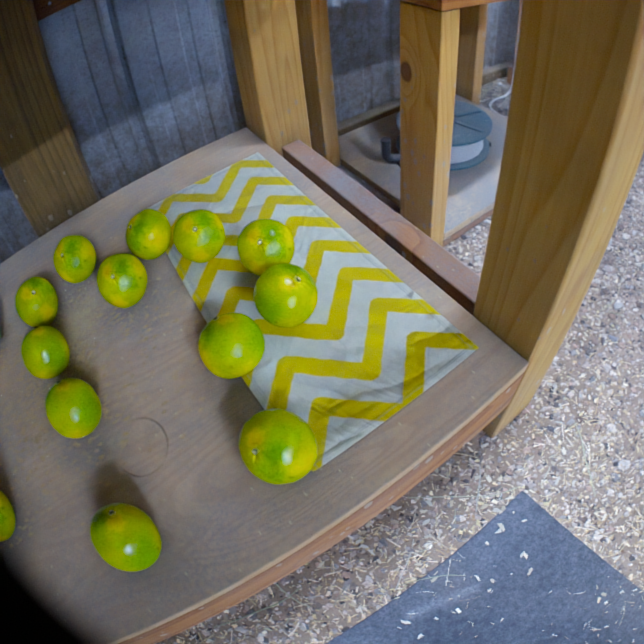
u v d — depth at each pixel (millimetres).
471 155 1006
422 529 537
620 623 392
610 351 730
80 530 302
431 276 589
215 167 715
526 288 407
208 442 393
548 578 465
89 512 319
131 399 419
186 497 349
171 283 538
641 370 697
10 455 341
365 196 680
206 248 527
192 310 508
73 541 291
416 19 591
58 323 483
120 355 458
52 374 399
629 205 1010
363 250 574
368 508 390
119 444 380
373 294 525
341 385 442
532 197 348
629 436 613
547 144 309
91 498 330
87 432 357
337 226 606
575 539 503
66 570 264
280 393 434
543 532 517
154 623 249
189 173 707
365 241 587
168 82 808
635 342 740
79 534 298
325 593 466
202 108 905
